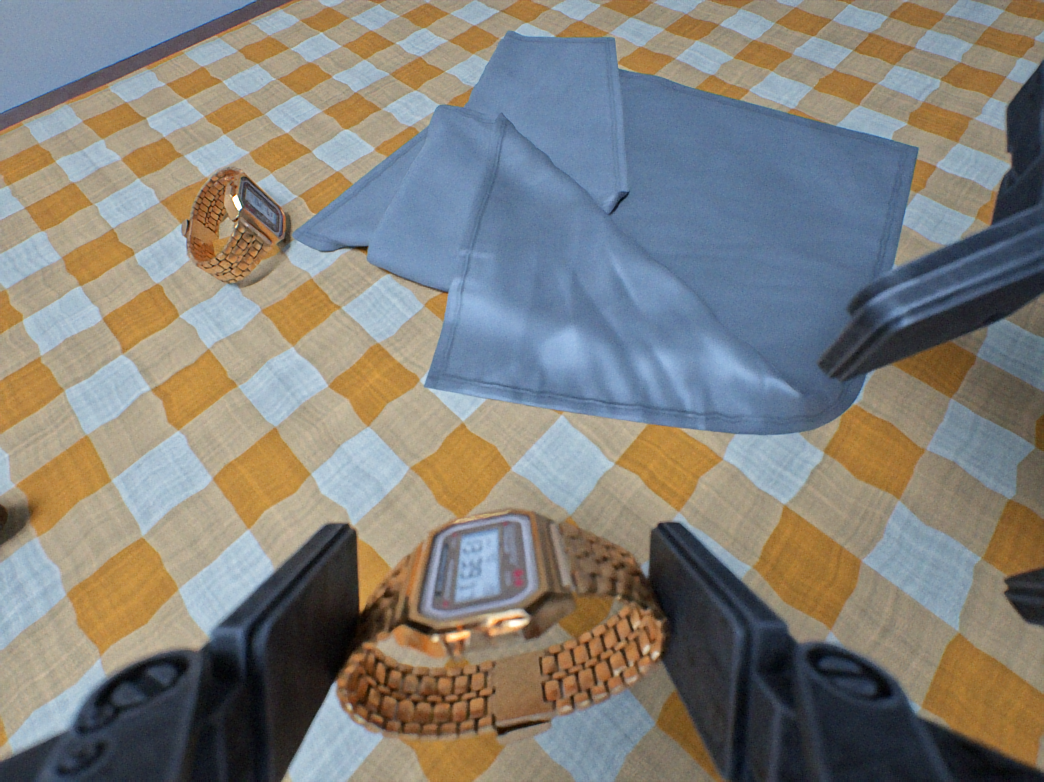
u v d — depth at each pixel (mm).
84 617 154
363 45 326
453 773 130
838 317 199
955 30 308
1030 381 183
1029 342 191
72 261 233
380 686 96
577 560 84
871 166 244
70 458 181
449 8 348
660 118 271
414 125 278
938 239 220
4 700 143
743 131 263
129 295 221
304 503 169
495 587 77
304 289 219
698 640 73
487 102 279
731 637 62
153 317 214
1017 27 307
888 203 231
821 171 244
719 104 276
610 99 279
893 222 224
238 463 178
